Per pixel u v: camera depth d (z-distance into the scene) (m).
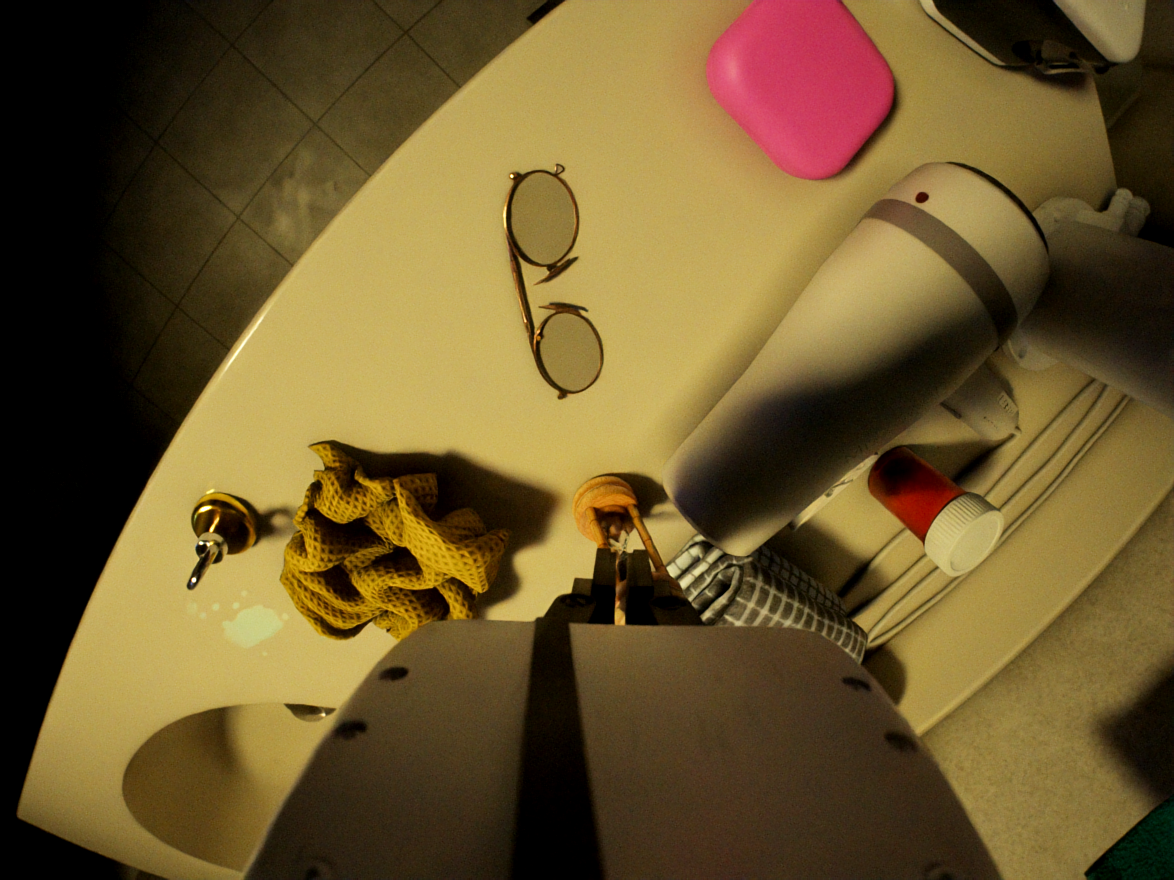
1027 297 0.178
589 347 0.237
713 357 0.256
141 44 0.593
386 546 0.247
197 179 0.750
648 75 0.186
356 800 0.051
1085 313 0.238
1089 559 0.356
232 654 0.266
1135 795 0.239
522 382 0.237
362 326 0.205
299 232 0.859
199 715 0.454
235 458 0.214
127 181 0.701
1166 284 0.191
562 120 0.188
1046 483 0.411
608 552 0.181
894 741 0.068
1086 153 0.253
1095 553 0.354
